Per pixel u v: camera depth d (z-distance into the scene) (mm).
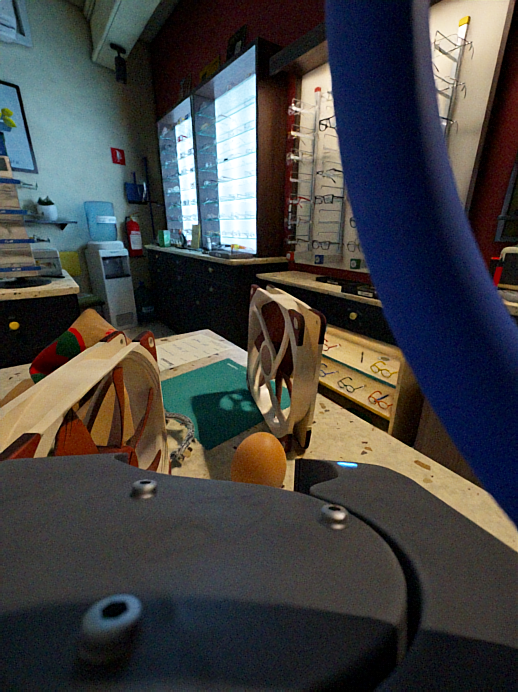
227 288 2087
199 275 2412
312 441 313
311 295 1627
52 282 1369
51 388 133
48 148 2805
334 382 1730
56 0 2636
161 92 3331
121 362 173
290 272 2076
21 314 1200
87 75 2931
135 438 211
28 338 1236
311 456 292
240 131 2294
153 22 2962
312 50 1425
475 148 1173
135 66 3263
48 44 2654
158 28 3051
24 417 121
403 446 308
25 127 2629
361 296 1369
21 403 121
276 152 1965
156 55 3249
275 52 1778
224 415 349
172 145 3176
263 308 349
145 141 3518
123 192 3436
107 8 2394
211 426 330
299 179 1935
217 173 2661
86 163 3079
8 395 375
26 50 2549
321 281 1709
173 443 307
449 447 1162
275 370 307
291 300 297
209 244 2548
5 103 2497
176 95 3068
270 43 1746
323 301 1566
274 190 2036
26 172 2704
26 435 102
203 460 285
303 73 1732
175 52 2912
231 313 2112
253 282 2075
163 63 3156
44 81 2684
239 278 2000
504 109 1097
